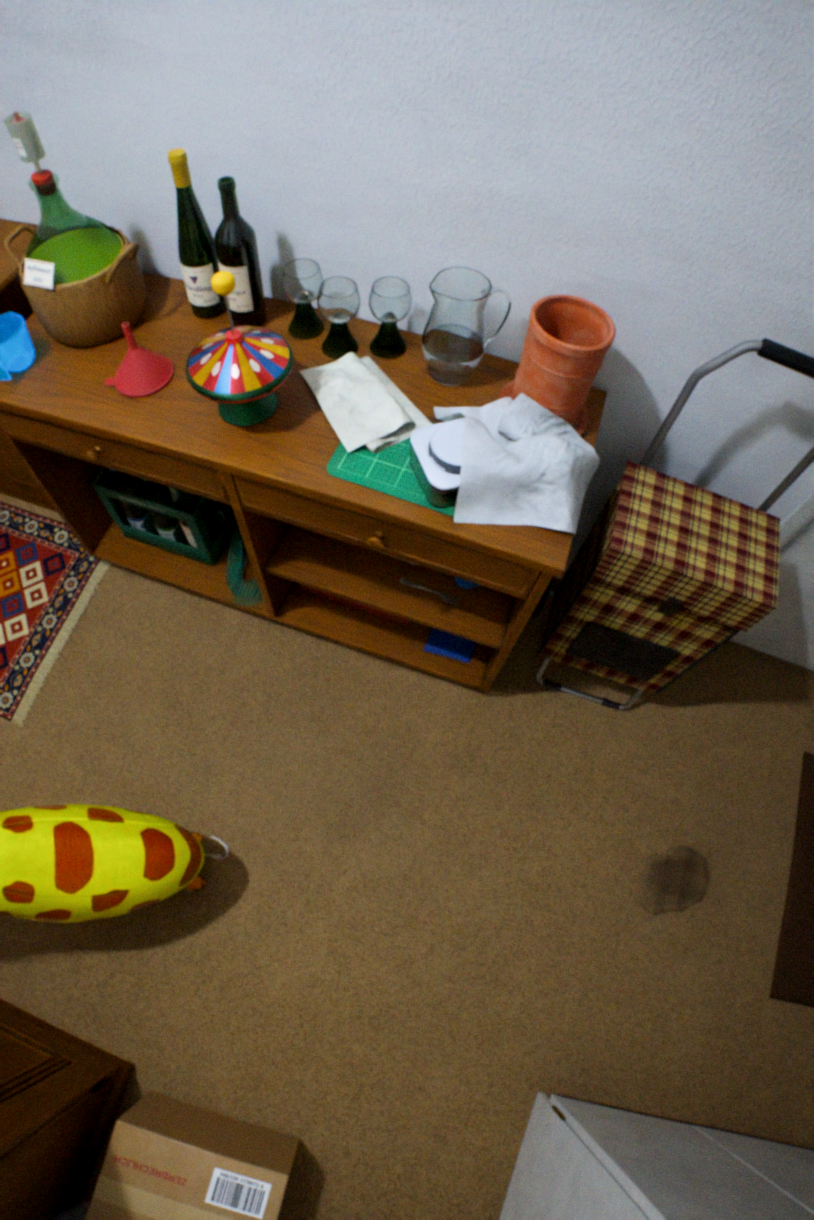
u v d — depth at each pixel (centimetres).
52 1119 85.6
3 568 164.8
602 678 167.5
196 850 116.9
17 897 90.2
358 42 71.6
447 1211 111.3
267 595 147.1
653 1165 84.2
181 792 145.5
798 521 125.5
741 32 58.5
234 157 92.2
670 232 83.5
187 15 73.0
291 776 149.8
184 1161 96.6
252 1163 98.3
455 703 161.2
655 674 141.9
